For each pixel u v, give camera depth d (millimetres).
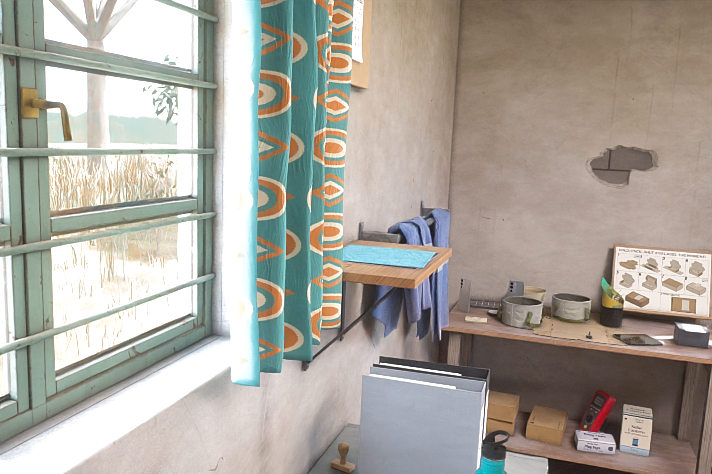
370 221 2087
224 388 1241
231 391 1269
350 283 1946
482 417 1525
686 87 3044
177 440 1096
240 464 1335
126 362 1171
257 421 1396
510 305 2961
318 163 1262
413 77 2477
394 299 2114
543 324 3013
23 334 938
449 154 3373
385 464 1564
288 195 1199
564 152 3249
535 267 3365
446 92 3148
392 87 2202
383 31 2047
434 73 2841
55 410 1007
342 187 1407
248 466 1373
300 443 1656
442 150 3183
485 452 1269
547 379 3424
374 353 2274
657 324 3106
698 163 3069
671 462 2954
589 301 3068
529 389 3461
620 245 3186
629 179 3172
